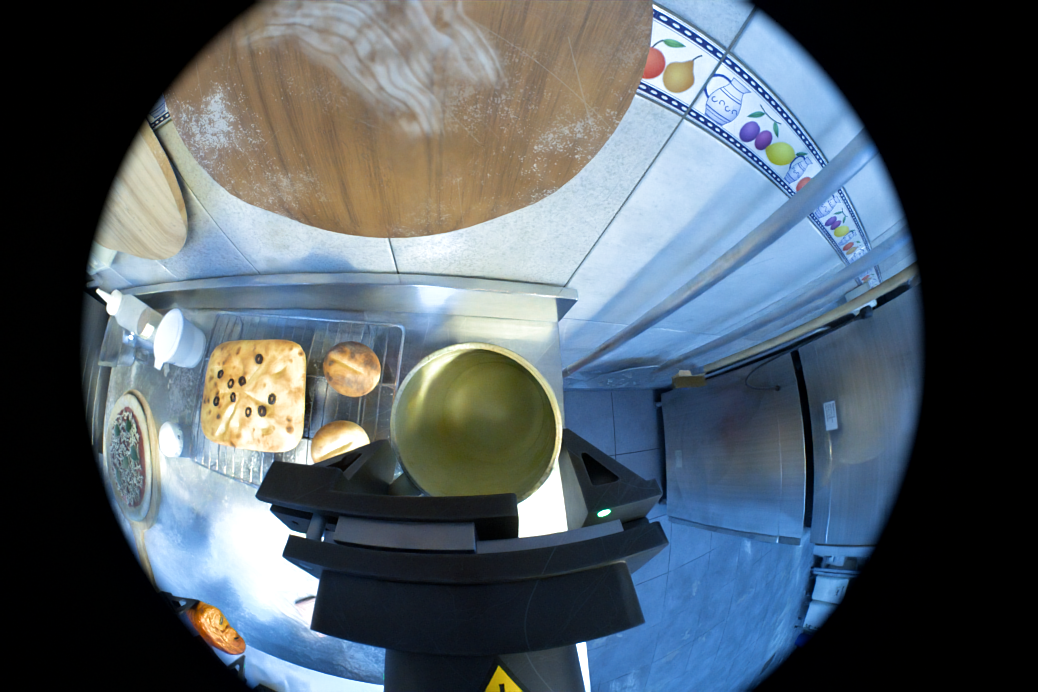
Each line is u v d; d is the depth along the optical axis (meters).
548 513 0.362
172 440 0.211
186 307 0.324
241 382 0.282
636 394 1.425
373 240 0.300
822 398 0.467
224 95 0.062
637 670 0.801
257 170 0.128
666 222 0.266
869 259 0.145
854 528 0.213
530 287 0.381
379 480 0.101
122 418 0.189
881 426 0.229
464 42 0.083
